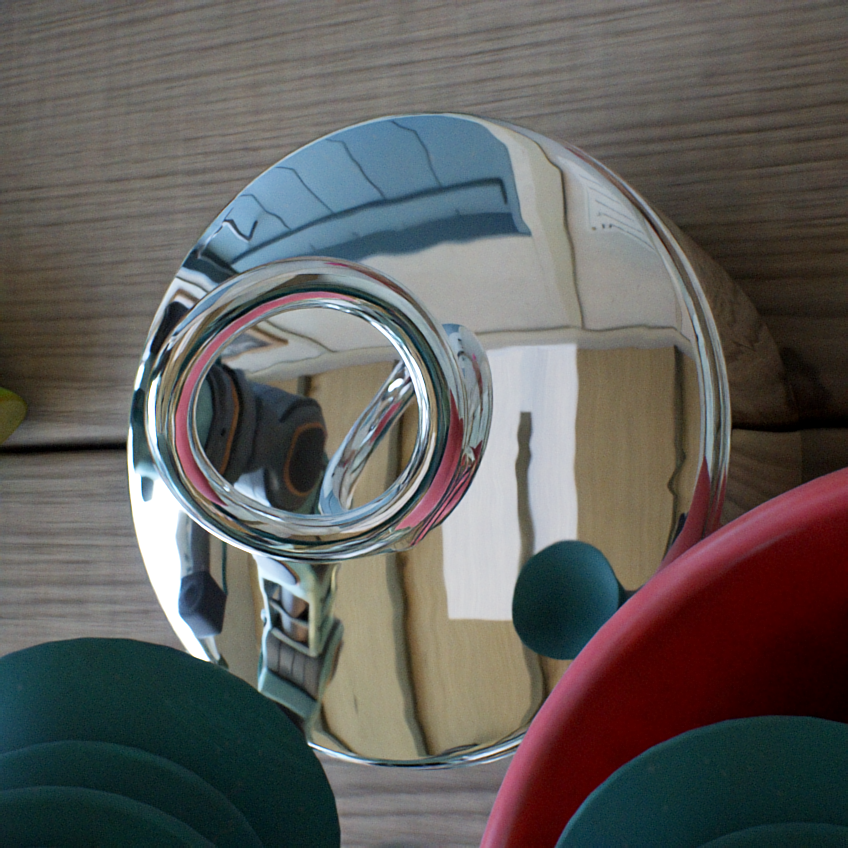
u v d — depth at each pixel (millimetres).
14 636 281
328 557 162
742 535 118
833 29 216
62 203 289
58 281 287
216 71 274
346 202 178
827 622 150
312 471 173
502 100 242
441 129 174
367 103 256
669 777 91
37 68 298
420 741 165
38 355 287
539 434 160
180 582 185
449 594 163
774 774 90
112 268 281
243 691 91
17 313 292
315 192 181
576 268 162
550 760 124
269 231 184
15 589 283
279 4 269
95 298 282
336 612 170
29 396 287
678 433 155
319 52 263
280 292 150
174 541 185
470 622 162
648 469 155
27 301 291
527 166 168
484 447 162
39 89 297
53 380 285
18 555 283
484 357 164
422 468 158
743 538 118
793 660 157
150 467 189
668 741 92
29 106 298
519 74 241
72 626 274
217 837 85
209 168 272
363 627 168
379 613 167
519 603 160
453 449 158
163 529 187
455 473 160
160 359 151
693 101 226
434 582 164
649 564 155
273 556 163
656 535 155
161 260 275
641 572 155
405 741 166
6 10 305
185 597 184
